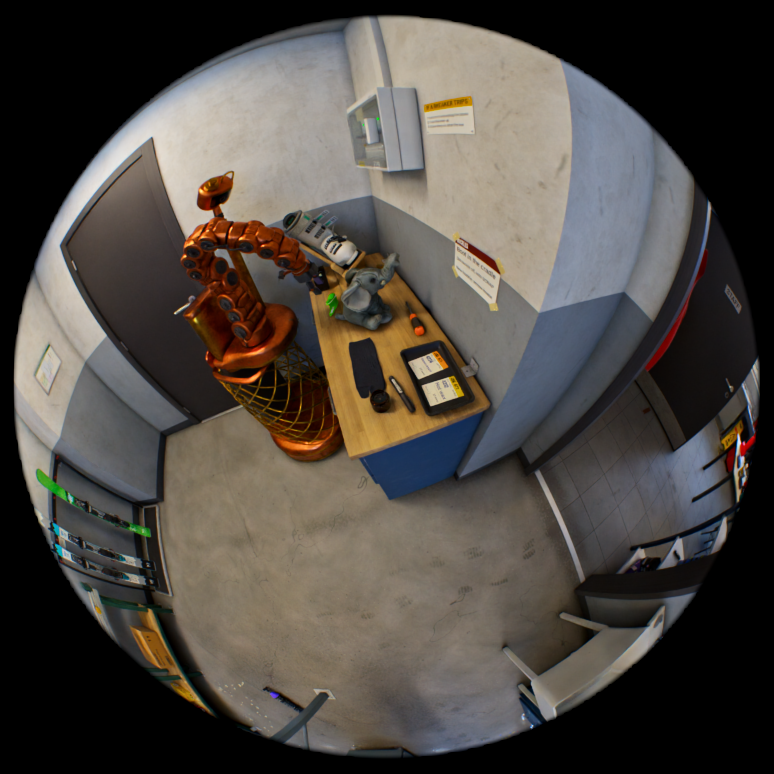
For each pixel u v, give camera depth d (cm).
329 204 101.2
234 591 103.9
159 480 147.7
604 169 15.0
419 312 95.0
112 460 95.2
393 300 101.0
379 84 31.2
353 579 113.5
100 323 74.1
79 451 58.9
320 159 78.9
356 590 109.2
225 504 143.2
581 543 100.8
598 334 58.3
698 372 70.7
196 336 128.0
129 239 57.3
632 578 44.1
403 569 115.3
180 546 119.3
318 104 51.2
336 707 44.5
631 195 18.1
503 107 16.4
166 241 74.5
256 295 103.6
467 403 68.0
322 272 103.5
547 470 135.5
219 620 85.6
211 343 92.5
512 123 18.3
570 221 24.4
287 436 142.2
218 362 102.6
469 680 57.5
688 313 69.9
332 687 59.8
